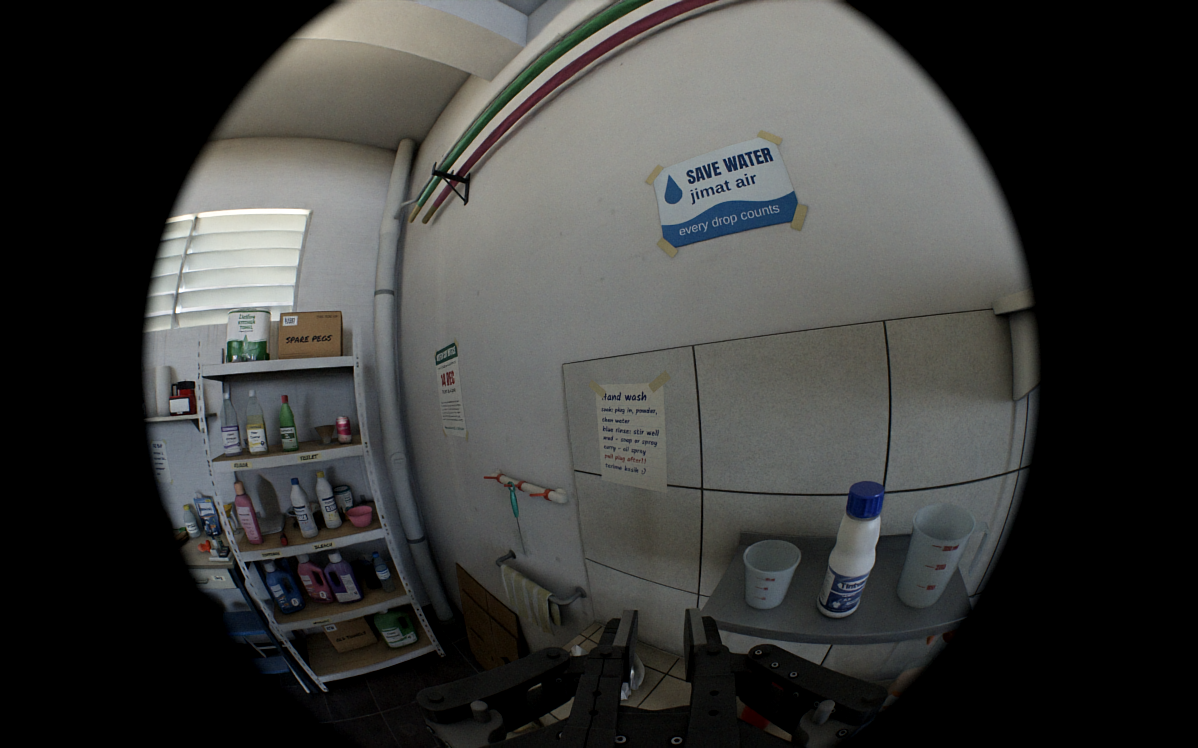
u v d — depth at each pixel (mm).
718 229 347
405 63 710
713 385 365
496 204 697
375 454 1288
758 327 328
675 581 404
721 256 350
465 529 970
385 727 347
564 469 570
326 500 850
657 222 407
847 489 247
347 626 742
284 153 741
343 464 1140
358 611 732
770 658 54
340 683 479
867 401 235
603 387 483
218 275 594
